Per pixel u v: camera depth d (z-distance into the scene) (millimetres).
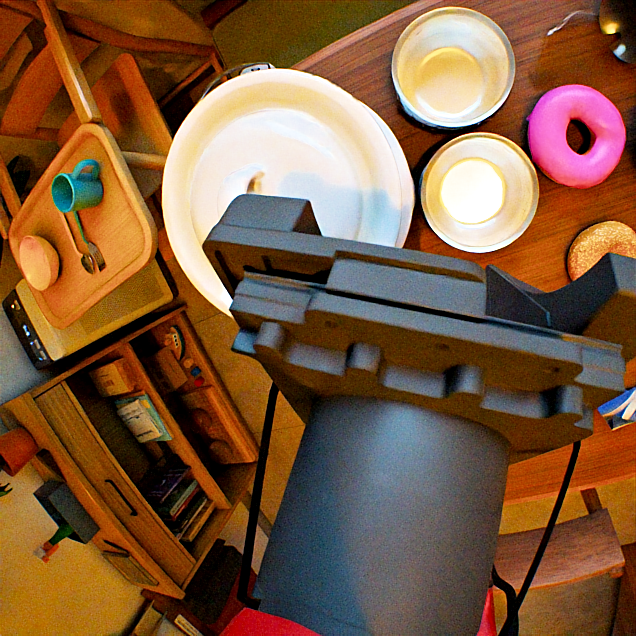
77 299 605
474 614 57
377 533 59
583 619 1529
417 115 292
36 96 579
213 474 1618
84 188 453
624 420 370
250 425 1606
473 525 62
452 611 54
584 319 67
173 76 973
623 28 237
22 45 467
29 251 571
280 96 190
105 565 1016
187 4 529
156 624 1045
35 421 776
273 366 77
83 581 923
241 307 70
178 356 1424
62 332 916
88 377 1216
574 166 280
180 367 1503
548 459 440
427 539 58
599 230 305
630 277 56
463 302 58
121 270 536
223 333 1448
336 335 66
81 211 523
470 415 68
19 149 871
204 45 812
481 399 59
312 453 77
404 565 56
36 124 650
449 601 54
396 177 184
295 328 69
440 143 344
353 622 52
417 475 64
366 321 58
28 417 785
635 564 1141
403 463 65
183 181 229
